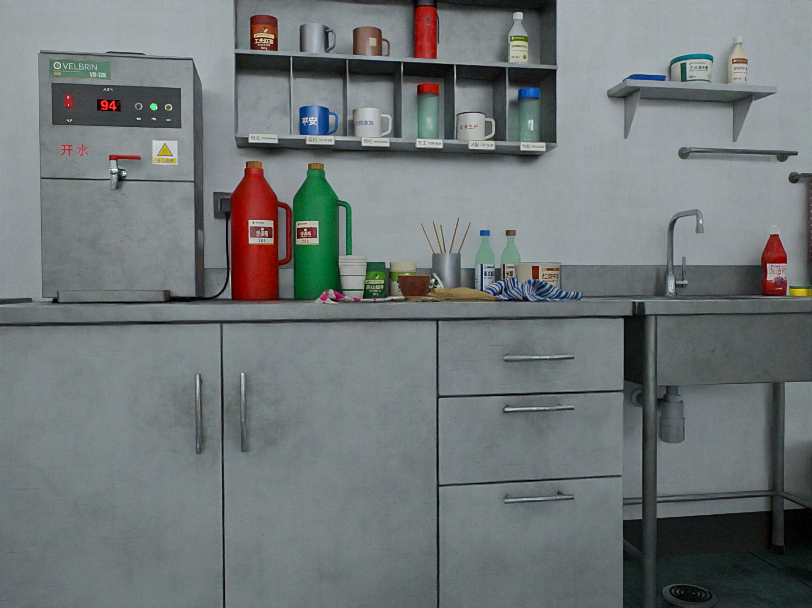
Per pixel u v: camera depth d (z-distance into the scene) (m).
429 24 2.085
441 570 1.683
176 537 1.577
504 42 2.233
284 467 1.614
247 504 1.602
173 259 1.813
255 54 1.974
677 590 2.107
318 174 2.025
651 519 1.785
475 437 1.690
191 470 1.579
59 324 1.543
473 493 1.692
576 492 1.738
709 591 2.067
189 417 1.576
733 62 2.290
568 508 1.735
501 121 2.149
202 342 1.577
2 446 1.511
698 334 1.812
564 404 1.727
